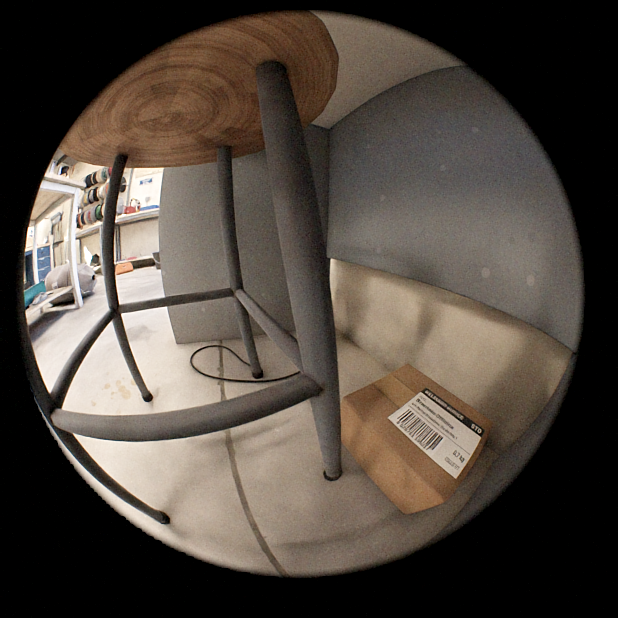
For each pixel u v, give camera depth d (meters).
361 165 0.351
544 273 0.054
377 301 0.435
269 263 0.507
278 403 0.081
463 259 0.186
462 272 0.190
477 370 0.181
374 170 0.319
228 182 0.194
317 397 0.099
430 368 0.283
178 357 0.399
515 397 0.085
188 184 0.349
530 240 0.070
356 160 0.362
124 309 0.174
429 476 0.074
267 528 0.067
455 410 0.149
